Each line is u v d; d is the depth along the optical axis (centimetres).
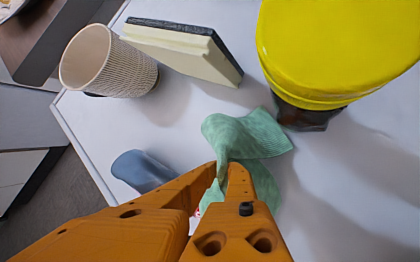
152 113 22.7
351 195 14.0
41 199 146.2
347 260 13.2
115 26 29.9
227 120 13.2
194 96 21.2
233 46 21.2
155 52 14.7
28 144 118.6
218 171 8.9
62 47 29.3
